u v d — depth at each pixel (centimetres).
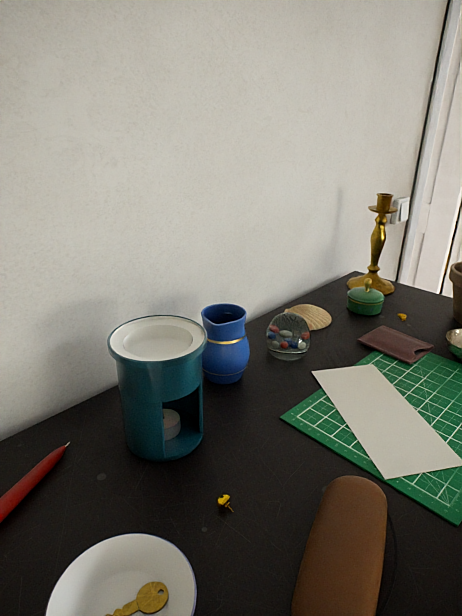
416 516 41.9
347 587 31.6
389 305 86.7
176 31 52.9
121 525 40.4
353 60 81.8
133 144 53.4
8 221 45.5
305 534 40.0
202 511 42.0
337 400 57.7
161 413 44.7
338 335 75.0
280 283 86.8
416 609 34.1
